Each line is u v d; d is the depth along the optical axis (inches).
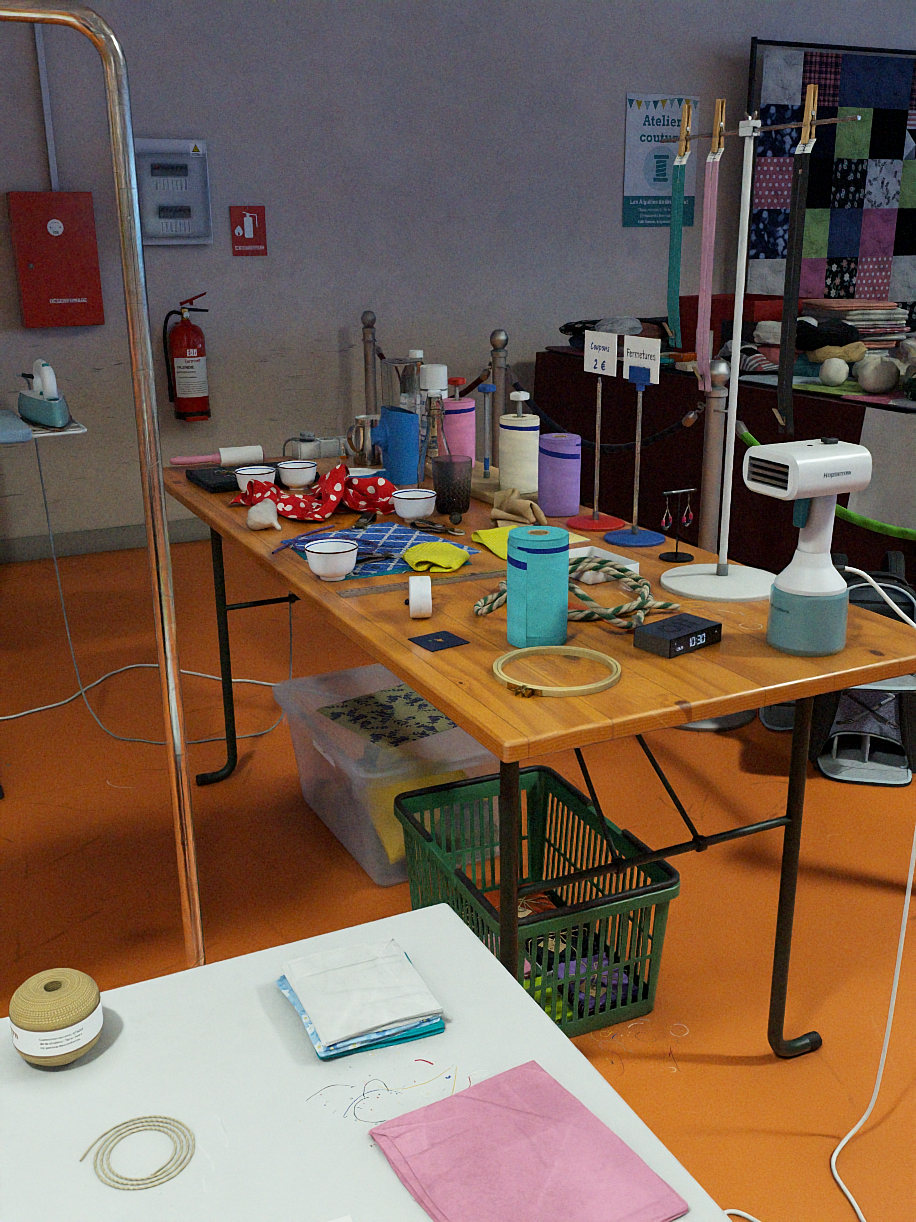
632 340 80.76
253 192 195.02
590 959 76.67
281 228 198.62
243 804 111.08
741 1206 64.86
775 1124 70.76
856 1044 77.60
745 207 66.30
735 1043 77.82
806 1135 69.87
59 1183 35.89
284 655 150.09
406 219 207.65
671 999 82.33
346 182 201.26
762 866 99.33
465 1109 38.47
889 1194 65.55
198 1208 34.95
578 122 216.80
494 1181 35.55
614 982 81.52
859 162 238.75
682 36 221.18
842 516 106.84
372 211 204.60
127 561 193.98
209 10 184.54
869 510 144.37
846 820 106.86
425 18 199.46
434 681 58.07
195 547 202.16
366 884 97.25
